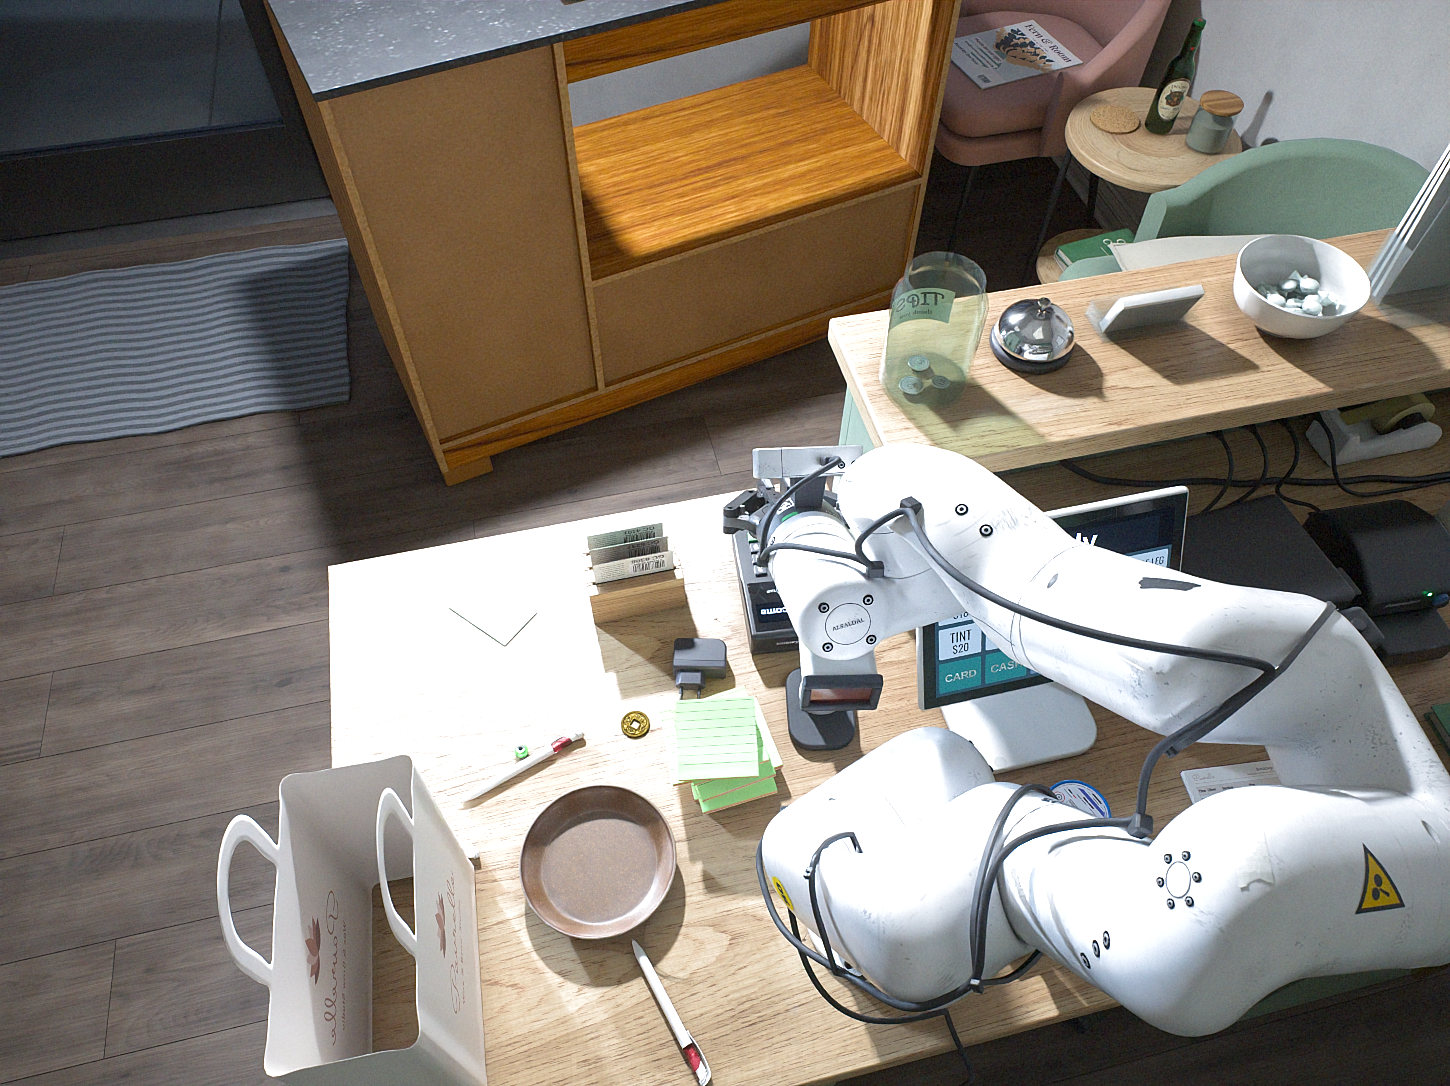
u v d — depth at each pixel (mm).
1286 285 1082
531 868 976
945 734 742
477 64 1592
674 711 1008
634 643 1136
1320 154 1846
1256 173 1918
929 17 1979
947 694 964
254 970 668
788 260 2218
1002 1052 1586
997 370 1049
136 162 2632
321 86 1507
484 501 2217
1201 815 464
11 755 1869
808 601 749
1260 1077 1567
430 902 774
